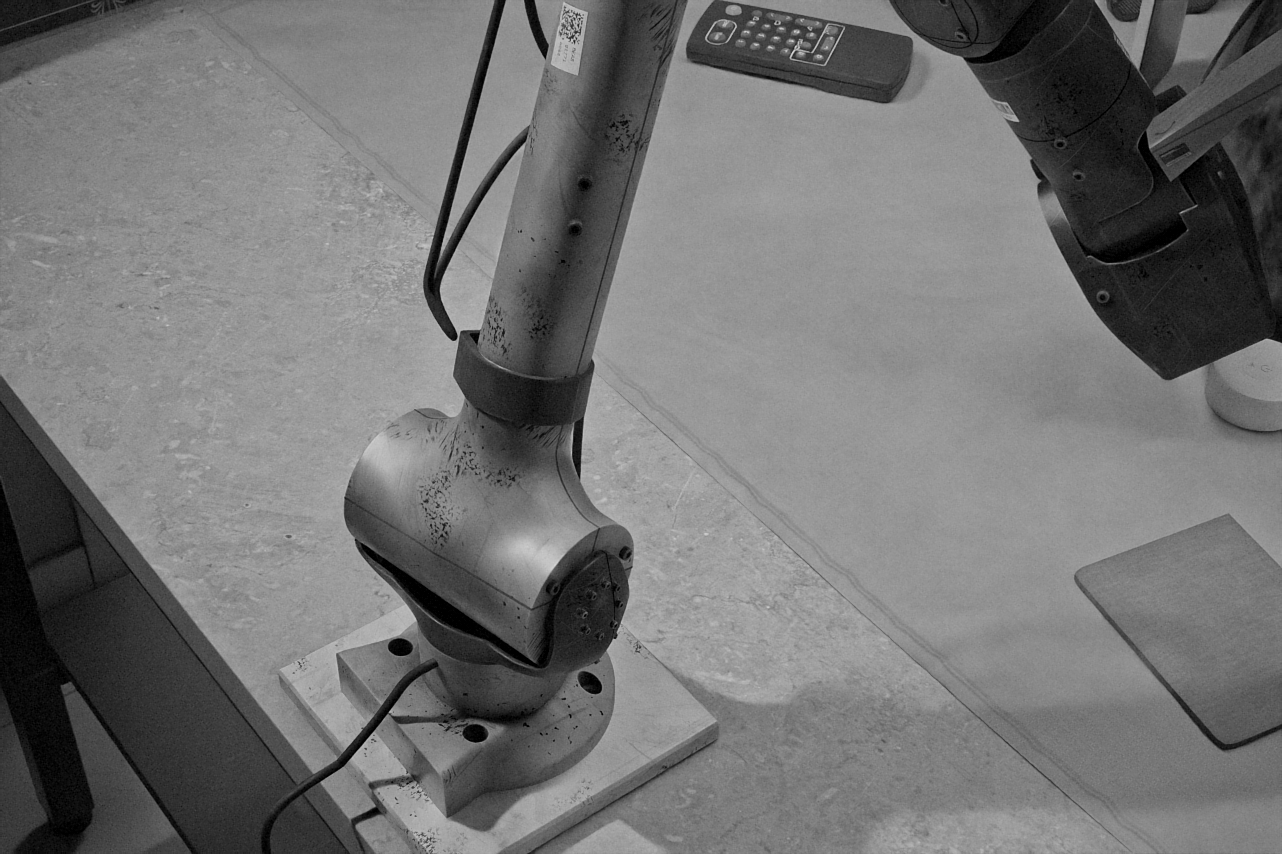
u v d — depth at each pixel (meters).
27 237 1.149
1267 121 1.039
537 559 0.768
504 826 0.834
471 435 0.779
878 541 0.977
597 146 0.719
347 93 1.264
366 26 1.324
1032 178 1.207
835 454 1.023
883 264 1.142
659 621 0.937
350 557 0.965
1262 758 0.882
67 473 1.027
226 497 0.994
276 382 1.059
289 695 0.896
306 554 0.966
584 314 0.754
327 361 1.072
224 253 1.141
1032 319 1.107
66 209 1.170
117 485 1.000
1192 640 0.927
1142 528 0.987
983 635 0.933
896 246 1.155
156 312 1.101
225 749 1.490
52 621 1.581
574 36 0.706
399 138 1.228
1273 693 0.904
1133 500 1.002
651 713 0.880
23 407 1.049
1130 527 0.987
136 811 1.727
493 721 0.846
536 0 1.352
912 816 0.857
